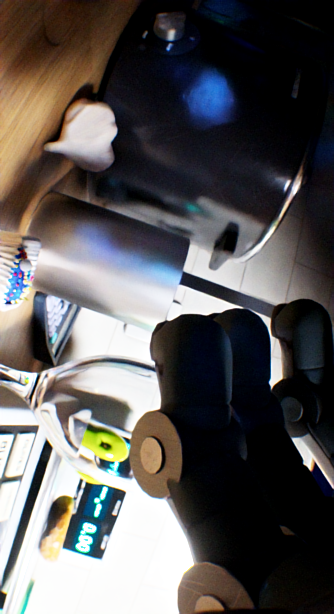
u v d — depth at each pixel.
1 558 0.281
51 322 0.474
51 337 0.497
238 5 0.882
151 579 0.570
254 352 0.082
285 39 0.873
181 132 0.356
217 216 0.414
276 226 0.401
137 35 0.337
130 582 0.564
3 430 0.259
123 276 0.329
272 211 0.388
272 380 0.674
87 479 0.422
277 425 0.080
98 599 0.548
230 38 0.355
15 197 0.275
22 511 0.326
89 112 0.289
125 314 0.349
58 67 0.249
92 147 0.297
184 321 0.070
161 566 0.578
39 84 0.232
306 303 0.092
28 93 0.223
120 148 0.375
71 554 0.489
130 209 0.456
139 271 0.329
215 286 0.346
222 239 0.452
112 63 0.375
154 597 0.562
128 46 0.339
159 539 0.589
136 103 0.348
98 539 0.499
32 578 0.542
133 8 0.351
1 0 0.144
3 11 0.151
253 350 0.082
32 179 0.296
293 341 0.090
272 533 0.050
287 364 0.095
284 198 0.378
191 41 0.343
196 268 0.699
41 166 0.304
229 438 0.066
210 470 0.057
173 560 0.583
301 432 0.087
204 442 0.062
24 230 0.323
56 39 0.223
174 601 0.564
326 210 0.765
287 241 0.736
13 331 0.392
